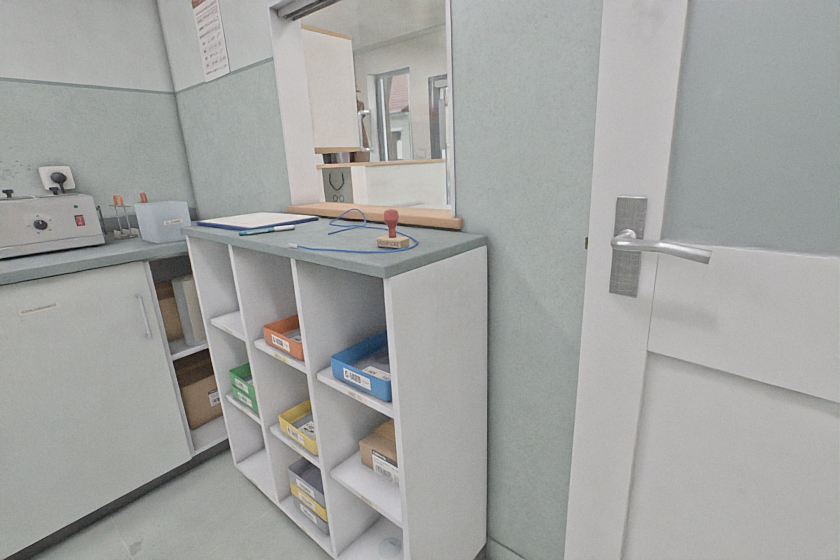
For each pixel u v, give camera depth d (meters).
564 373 0.892
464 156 0.921
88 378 1.249
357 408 1.089
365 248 0.821
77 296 1.198
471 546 1.091
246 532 1.314
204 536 1.306
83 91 1.574
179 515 1.389
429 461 0.871
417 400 0.805
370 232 0.999
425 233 0.956
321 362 0.973
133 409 1.356
